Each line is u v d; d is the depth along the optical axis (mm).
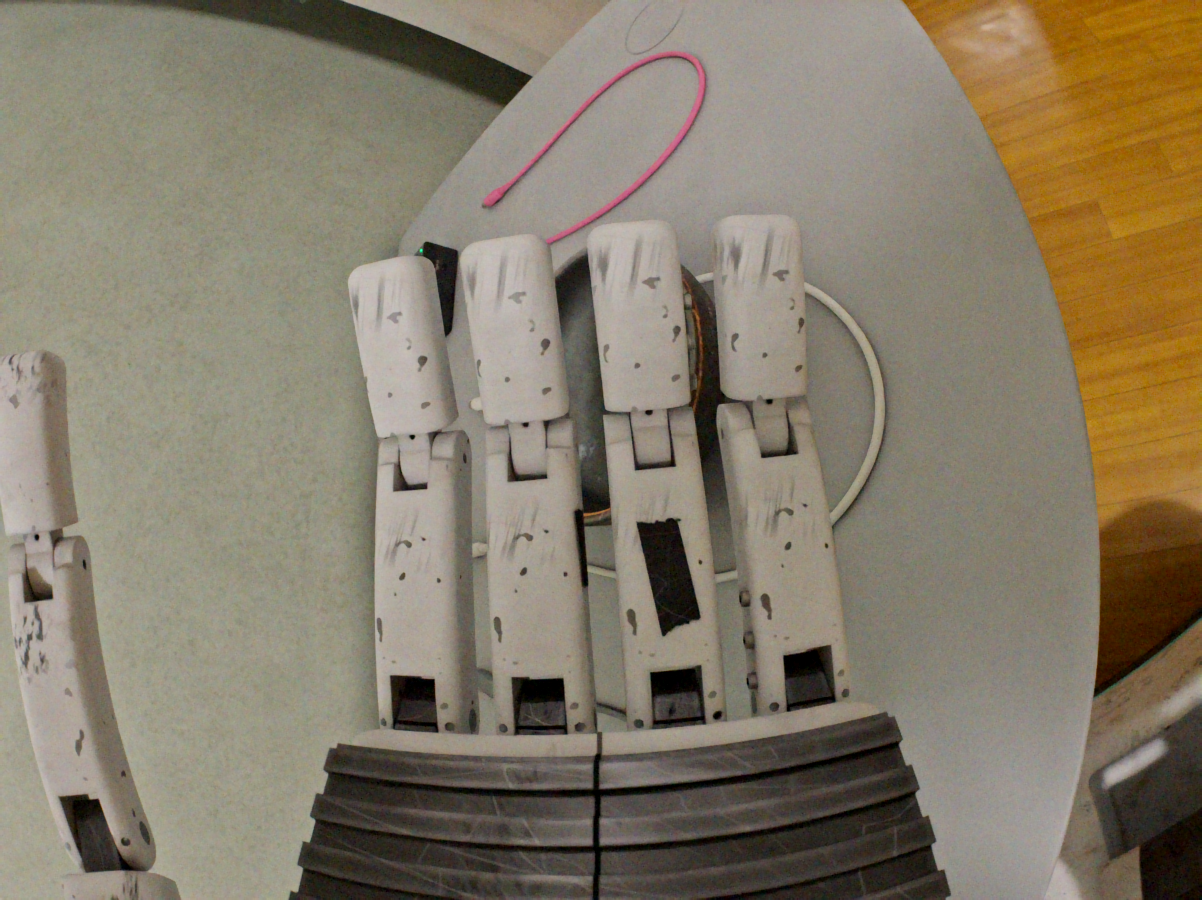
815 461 77
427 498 81
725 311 76
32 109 292
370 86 668
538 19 508
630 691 69
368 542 595
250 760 440
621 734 58
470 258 72
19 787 223
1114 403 498
